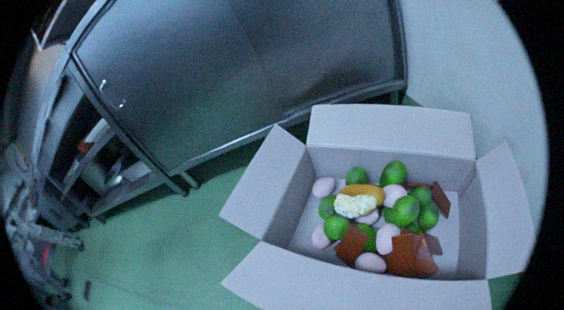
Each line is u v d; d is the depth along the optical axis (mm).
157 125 552
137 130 547
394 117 399
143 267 601
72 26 388
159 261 602
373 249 352
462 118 282
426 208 312
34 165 459
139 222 841
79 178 1231
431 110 342
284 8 379
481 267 127
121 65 375
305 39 449
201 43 402
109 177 916
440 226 321
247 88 518
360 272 247
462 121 282
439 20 224
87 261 786
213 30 383
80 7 316
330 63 506
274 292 245
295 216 507
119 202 822
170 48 390
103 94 383
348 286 228
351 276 245
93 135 587
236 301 413
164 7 300
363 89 570
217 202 722
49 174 585
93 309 436
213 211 695
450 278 216
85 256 845
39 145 381
